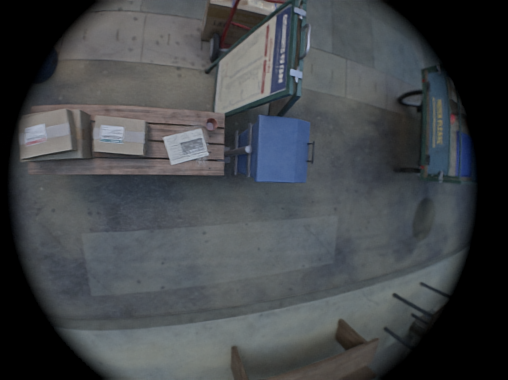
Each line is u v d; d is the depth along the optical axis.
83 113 0.837
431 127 1.433
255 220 1.730
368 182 2.076
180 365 1.517
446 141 1.322
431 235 2.600
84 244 1.350
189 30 1.411
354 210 2.054
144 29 1.322
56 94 1.194
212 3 1.063
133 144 0.902
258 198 1.717
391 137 2.125
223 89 1.216
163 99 1.417
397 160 2.190
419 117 2.262
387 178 2.164
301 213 1.861
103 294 1.419
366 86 1.951
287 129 0.979
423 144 1.506
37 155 0.716
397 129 2.146
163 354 1.464
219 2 1.073
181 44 1.407
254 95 0.939
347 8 1.802
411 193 2.333
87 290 1.381
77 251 1.340
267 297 1.849
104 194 1.365
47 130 0.719
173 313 1.599
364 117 1.976
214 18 1.198
